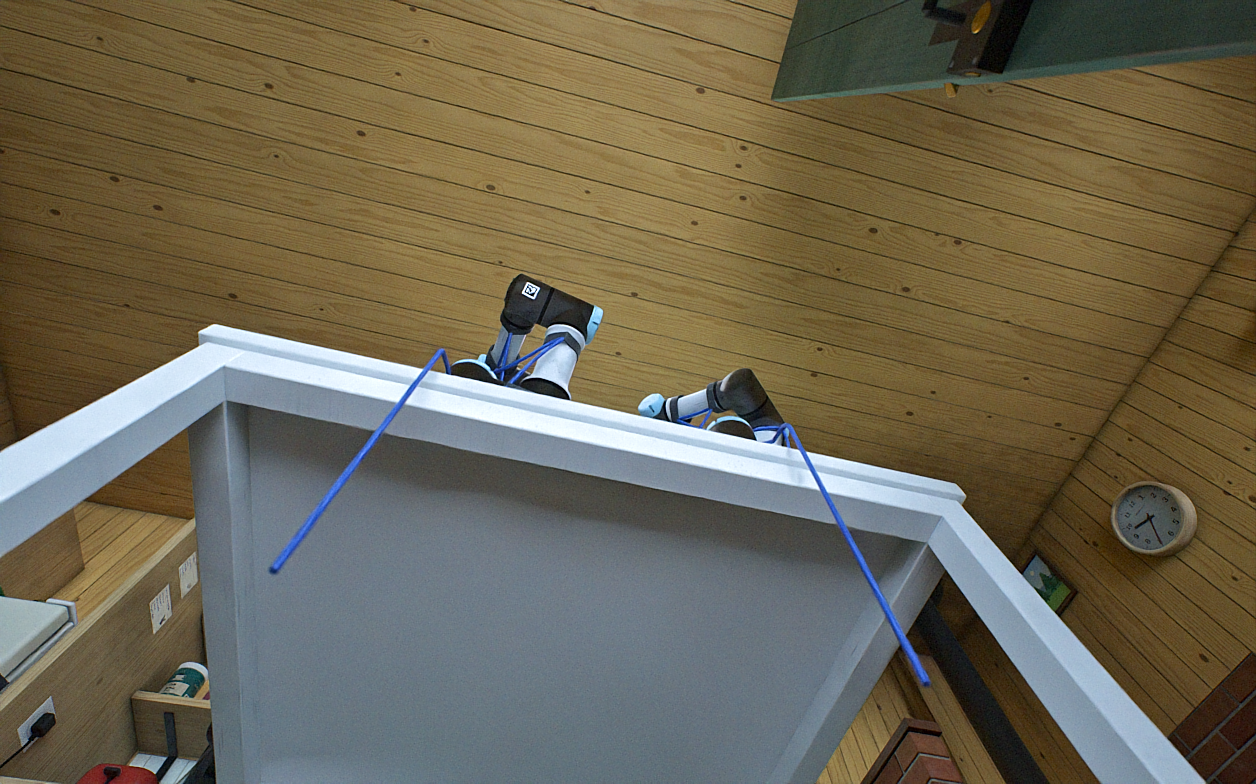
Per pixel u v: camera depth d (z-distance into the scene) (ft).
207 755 4.239
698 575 2.784
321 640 2.966
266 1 5.812
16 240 6.804
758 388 3.874
